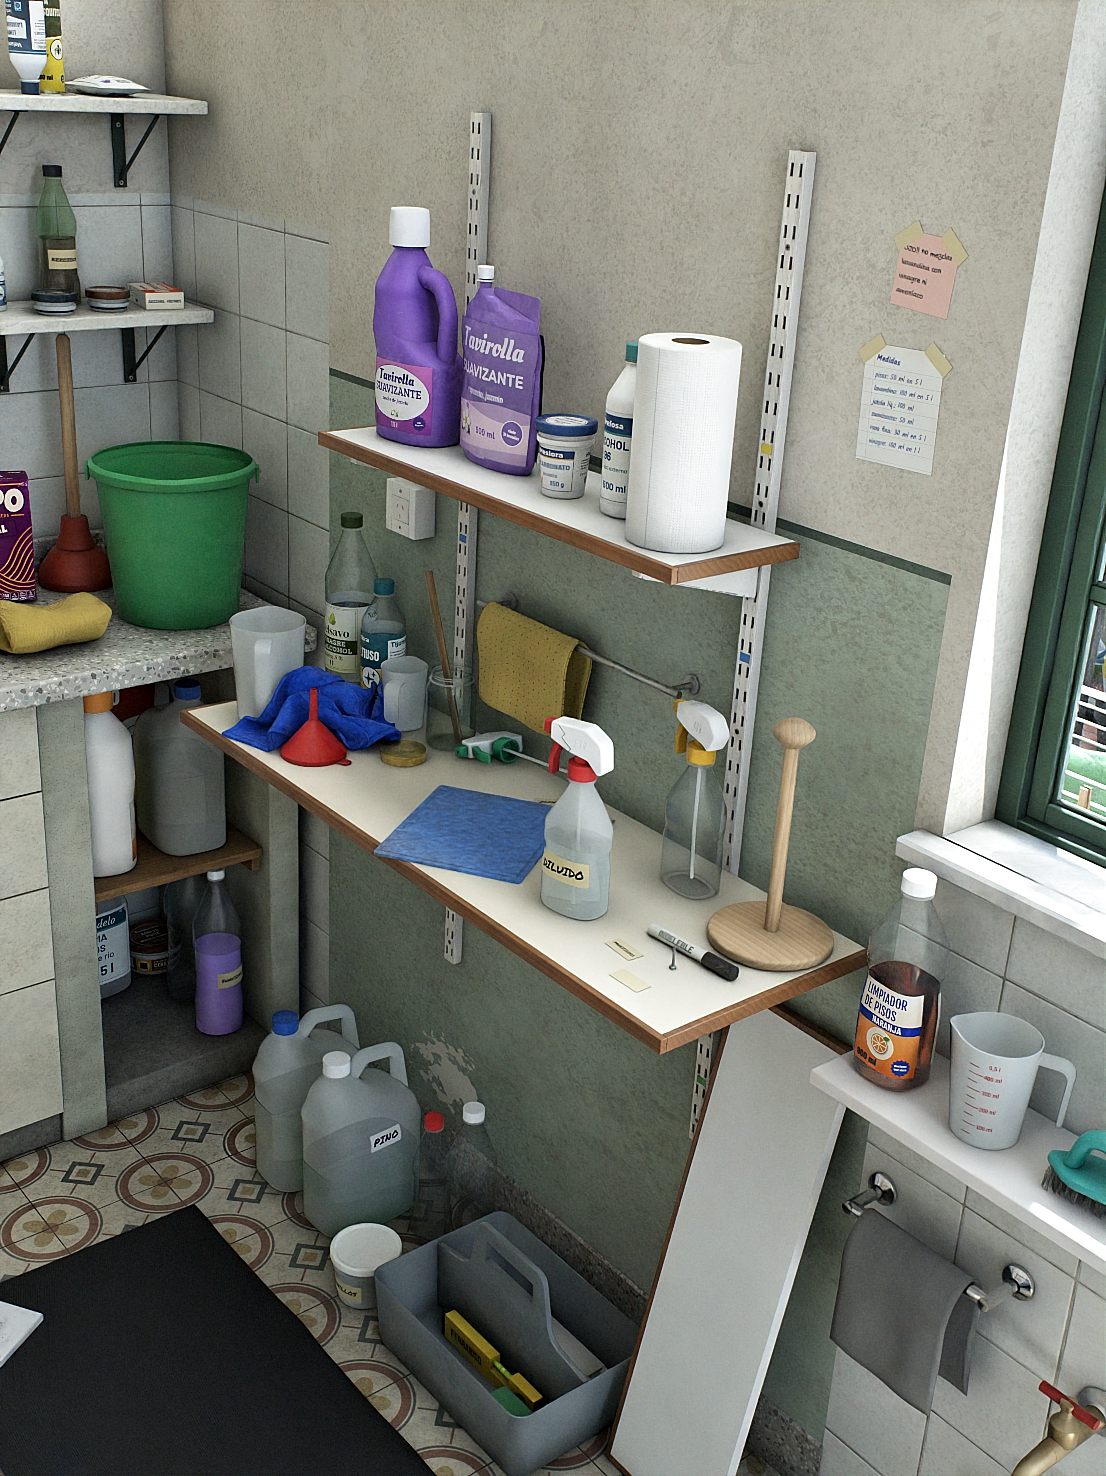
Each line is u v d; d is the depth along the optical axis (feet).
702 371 5.819
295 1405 7.845
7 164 9.029
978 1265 6.426
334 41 8.069
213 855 9.726
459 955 8.872
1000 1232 6.303
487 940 8.658
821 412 6.153
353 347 8.491
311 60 8.254
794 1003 6.927
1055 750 6.062
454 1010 9.058
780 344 6.172
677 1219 7.340
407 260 7.214
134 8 9.180
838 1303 6.653
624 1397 7.574
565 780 7.845
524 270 7.312
